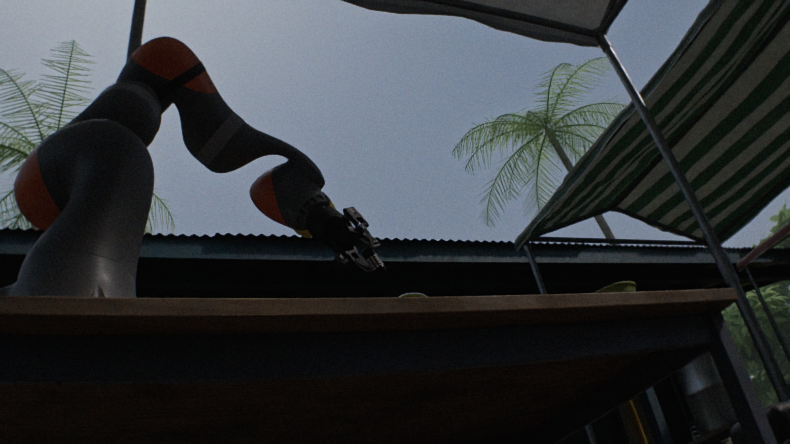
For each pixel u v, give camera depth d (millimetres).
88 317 545
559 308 748
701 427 2715
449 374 867
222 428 885
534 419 1222
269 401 820
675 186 4297
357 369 655
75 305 545
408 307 674
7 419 722
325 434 1007
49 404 702
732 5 2620
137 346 585
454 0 2505
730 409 2657
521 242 3973
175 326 591
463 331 729
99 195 844
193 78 1258
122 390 702
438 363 693
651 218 4636
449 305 694
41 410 714
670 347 834
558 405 1166
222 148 1303
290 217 1340
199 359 601
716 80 3156
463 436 1215
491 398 1018
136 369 571
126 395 717
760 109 3605
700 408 2728
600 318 807
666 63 2852
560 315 765
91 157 870
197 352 604
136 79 1236
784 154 3887
